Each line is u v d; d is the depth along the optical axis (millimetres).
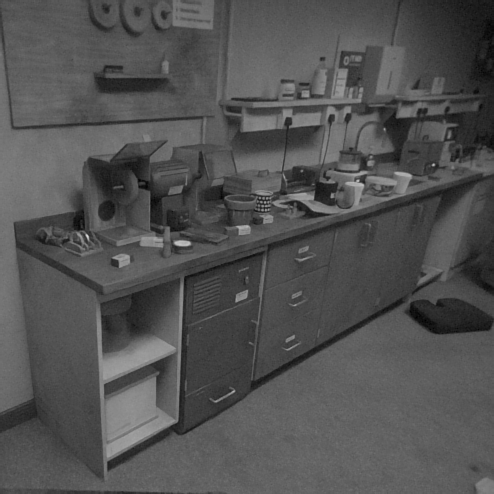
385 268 3164
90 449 2057
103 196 2086
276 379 2754
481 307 3675
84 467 2117
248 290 2256
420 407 2557
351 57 3095
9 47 1738
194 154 2156
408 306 3659
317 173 2928
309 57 2864
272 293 2372
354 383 2738
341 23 2952
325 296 2747
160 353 2035
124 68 2067
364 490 2040
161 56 2168
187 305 2005
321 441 2303
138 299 2180
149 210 2065
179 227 2182
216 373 2291
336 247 2637
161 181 2038
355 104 3167
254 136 2784
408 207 3074
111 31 1972
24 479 2048
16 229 1994
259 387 2681
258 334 2447
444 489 2056
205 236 2053
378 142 3734
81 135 2066
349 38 3036
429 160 3451
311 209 2359
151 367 2158
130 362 1967
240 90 2588
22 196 1986
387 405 2565
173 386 2169
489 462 2206
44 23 1789
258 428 2375
